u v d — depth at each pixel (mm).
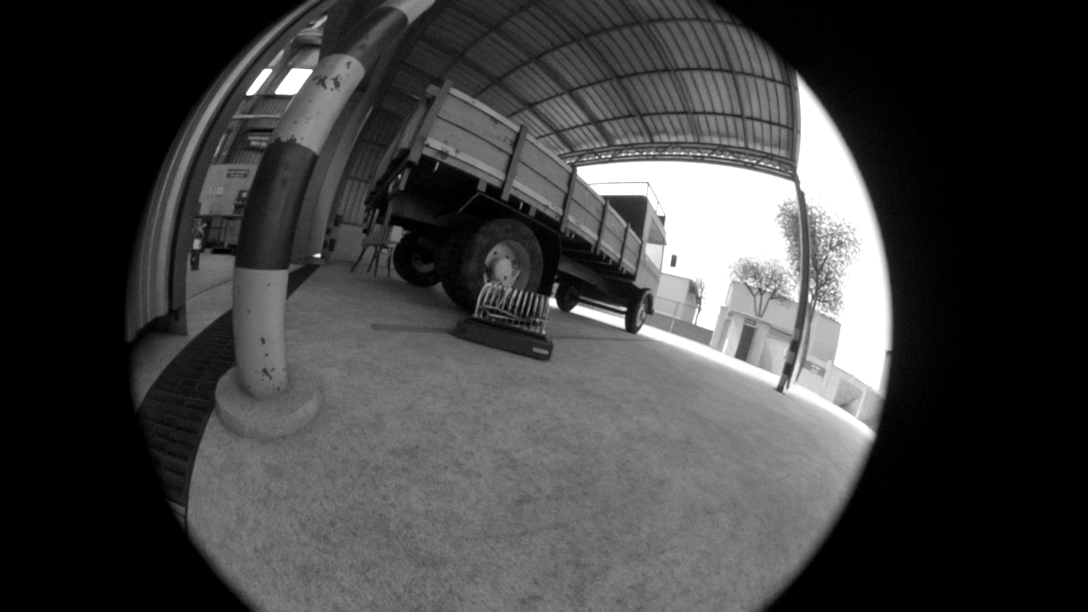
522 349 1060
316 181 2231
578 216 1998
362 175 4807
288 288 1095
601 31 1274
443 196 1689
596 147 4587
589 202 2049
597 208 2158
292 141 171
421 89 3522
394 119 4599
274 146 154
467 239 1485
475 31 1729
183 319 195
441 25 1519
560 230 1855
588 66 2176
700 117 2074
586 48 1762
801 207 1258
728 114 1549
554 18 1248
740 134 1743
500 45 2079
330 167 2493
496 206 1550
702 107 1831
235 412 177
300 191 234
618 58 1741
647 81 1973
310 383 353
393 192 1157
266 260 216
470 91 3553
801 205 1246
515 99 3522
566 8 971
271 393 259
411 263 2773
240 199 2656
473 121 1118
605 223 2269
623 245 2692
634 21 812
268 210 192
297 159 196
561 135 4564
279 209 208
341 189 4455
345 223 4949
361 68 182
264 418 212
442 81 3226
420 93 3661
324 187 2681
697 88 1506
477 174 1281
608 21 1012
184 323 200
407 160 980
